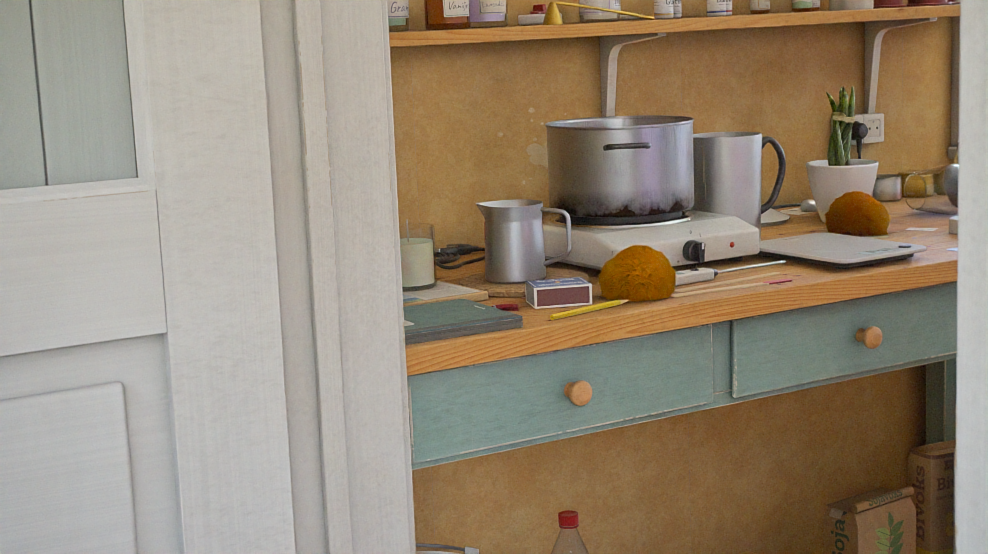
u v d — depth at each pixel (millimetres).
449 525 2586
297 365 1528
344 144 1525
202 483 1440
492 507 2626
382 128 1544
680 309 1967
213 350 1429
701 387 2033
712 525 2883
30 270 1335
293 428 1535
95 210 1357
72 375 1378
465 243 2535
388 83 1553
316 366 1533
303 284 1521
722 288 2051
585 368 1933
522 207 2086
